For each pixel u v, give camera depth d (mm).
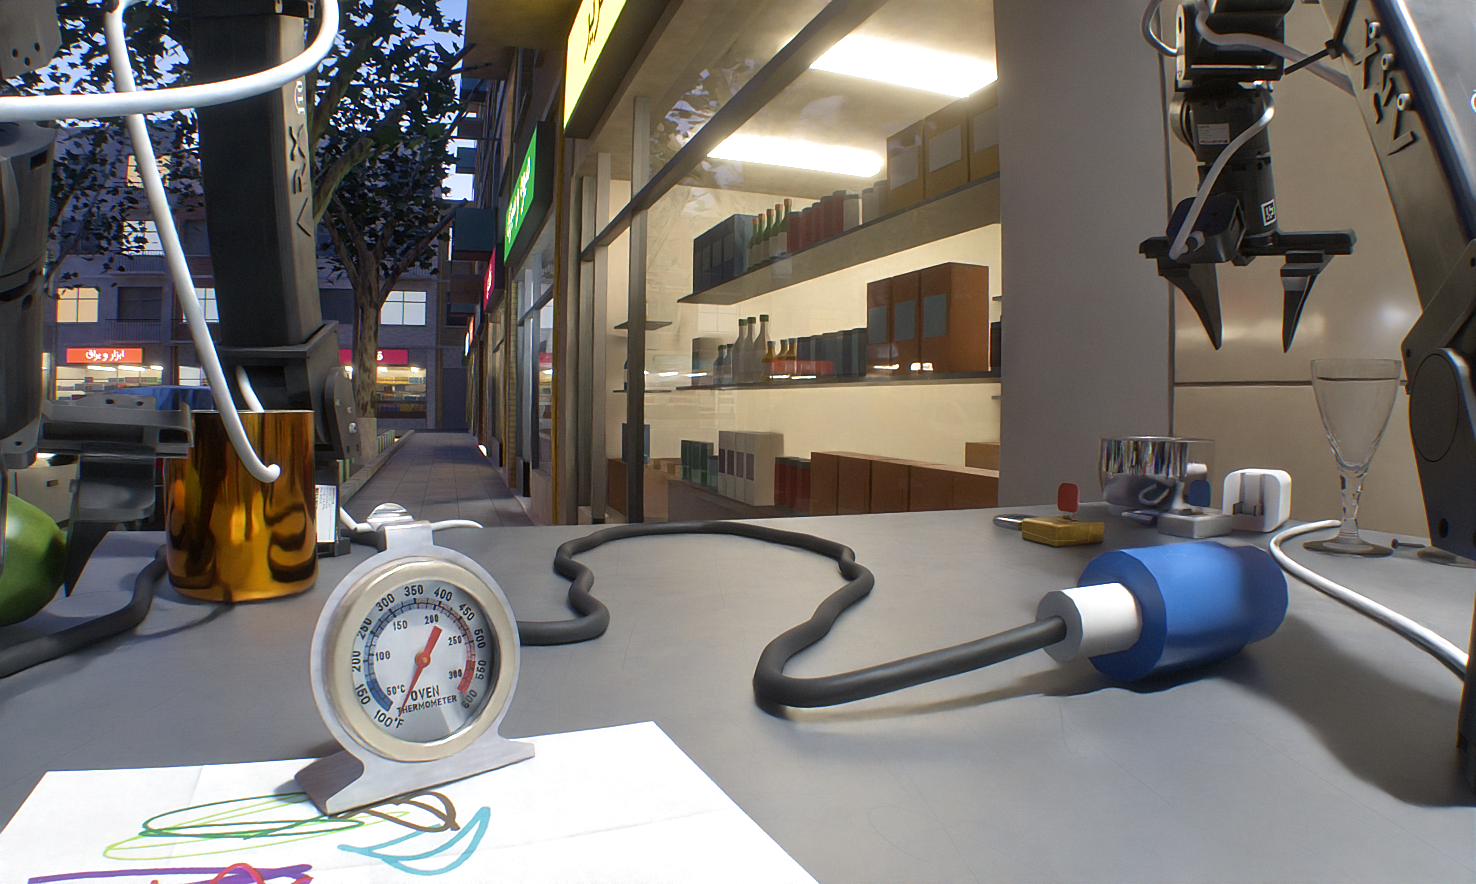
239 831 166
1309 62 297
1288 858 158
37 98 166
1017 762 223
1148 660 278
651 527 629
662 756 228
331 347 488
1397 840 157
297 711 245
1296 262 549
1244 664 299
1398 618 326
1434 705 235
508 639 216
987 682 294
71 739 200
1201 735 233
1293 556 524
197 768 194
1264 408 806
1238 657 308
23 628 296
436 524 616
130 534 540
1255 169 541
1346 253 524
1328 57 701
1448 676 261
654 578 475
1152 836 175
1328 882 146
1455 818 161
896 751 234
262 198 409
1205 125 547
